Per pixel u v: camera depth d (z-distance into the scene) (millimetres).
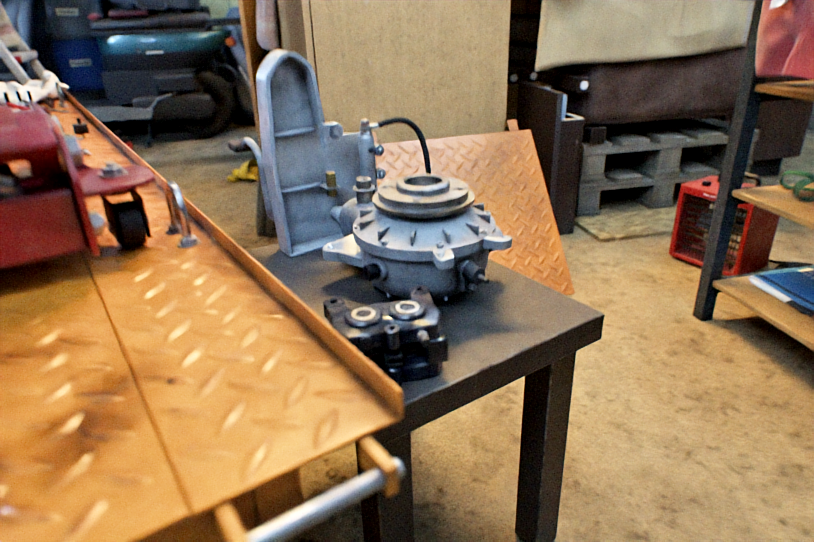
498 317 735
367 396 390
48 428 371
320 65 1579
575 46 1938
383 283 744
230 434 360
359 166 985
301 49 1664
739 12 1985
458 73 1695
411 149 1686
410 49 1629
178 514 304
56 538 293
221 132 4044
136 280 570
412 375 612
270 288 535
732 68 2091
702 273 1484
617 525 942
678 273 1776
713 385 1267
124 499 315
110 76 3462
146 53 3433
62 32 3703
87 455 346
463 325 720
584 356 1384
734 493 994
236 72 3774
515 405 1226
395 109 1686
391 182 788
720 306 1582
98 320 499
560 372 762
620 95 2053
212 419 373
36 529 299
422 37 1625
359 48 1590
